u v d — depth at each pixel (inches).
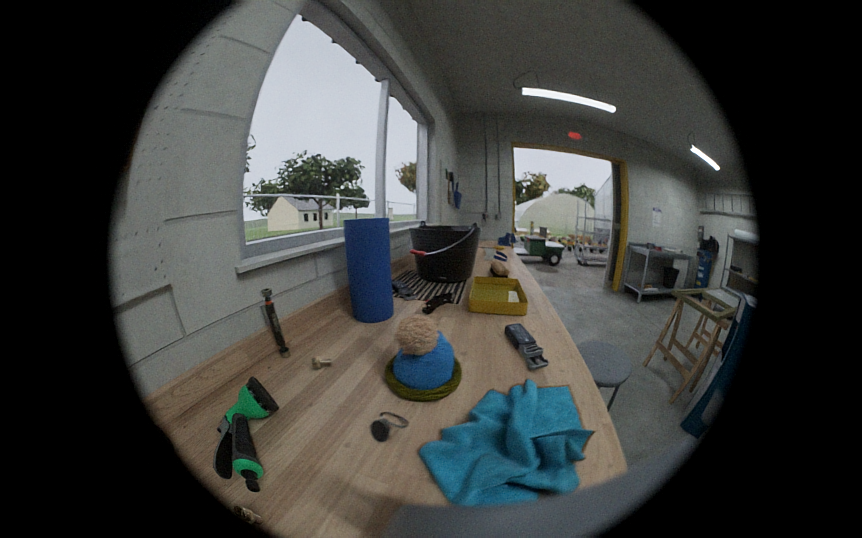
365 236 18.58
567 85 58.64
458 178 120.92
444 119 76.59
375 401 10.41
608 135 85.31
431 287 31.52
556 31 27.59
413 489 4.70
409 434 8.13
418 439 7.82
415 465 6.13
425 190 67.57
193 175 5.83
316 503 2.70
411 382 11.12
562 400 9.14
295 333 16.13
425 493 4.50
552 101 77.72
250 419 5.90
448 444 6.89
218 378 6.94
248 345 10.66
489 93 83.53
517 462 5.39
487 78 69.56
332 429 7.62
